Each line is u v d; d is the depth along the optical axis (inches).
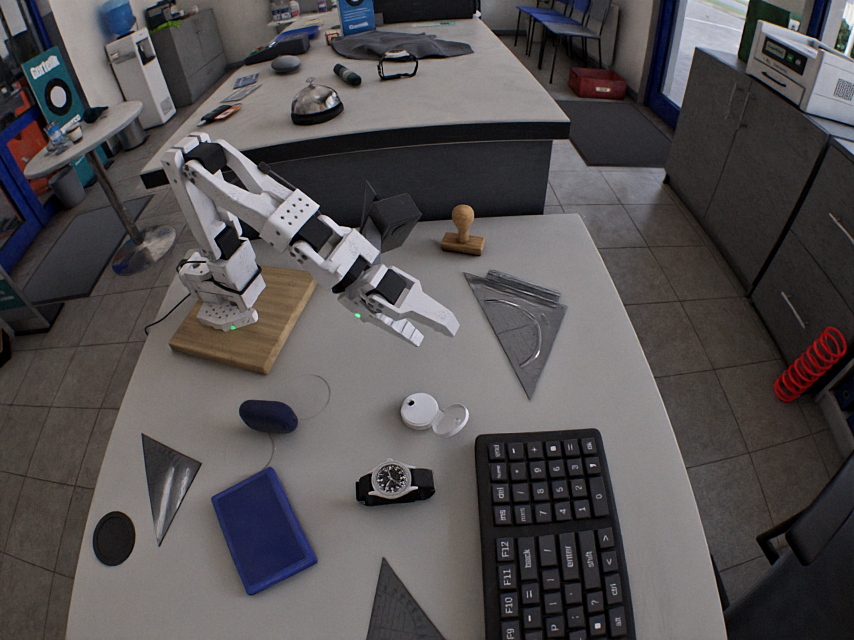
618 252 66.71
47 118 86.38
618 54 115.35
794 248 44.57
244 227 26.96
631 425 16.61
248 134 23.44
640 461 15.51
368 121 22.58
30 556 37.31
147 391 19.58
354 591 13.29
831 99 34.87
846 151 31.69
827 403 41.98
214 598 13.01
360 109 24.00
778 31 39.47
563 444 15.63
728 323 55.08
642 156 88.15
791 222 45.40
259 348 20.14
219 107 26.79
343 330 21.32
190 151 13.96
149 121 131.06
